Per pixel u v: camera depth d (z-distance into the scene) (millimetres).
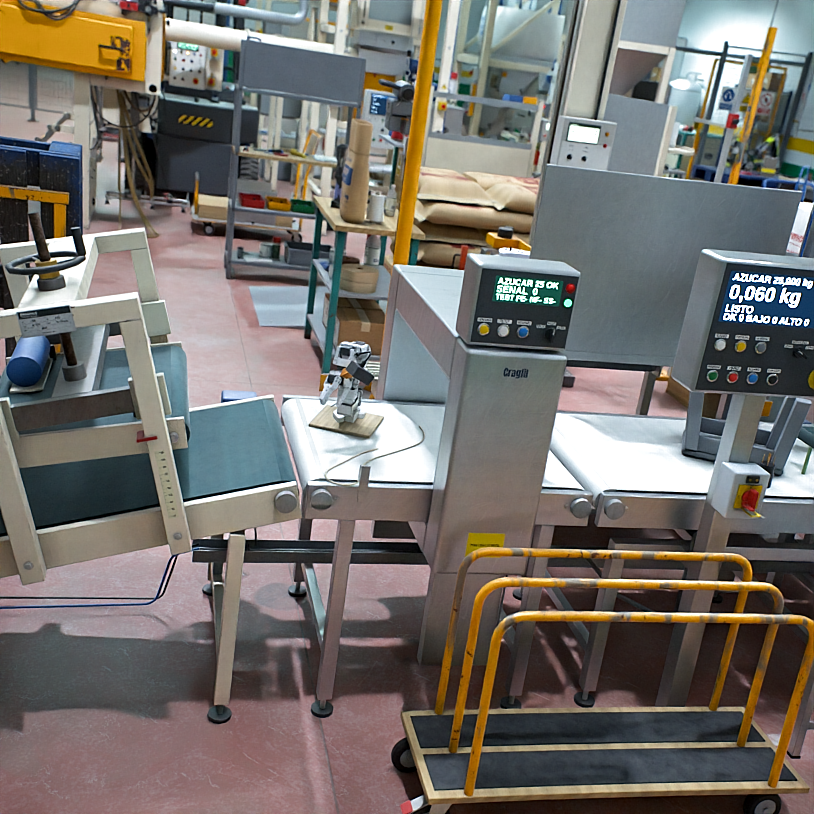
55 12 7601
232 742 2700
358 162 5234
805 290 2519
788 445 3077
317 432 2931
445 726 2640
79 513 2552
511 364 2461
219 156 9800
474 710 2725
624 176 3414
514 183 7041
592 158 5569
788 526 2978
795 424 3054
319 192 9757
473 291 2406
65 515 2549
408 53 5230
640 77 10541
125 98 9050
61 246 2835
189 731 2719
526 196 6556
